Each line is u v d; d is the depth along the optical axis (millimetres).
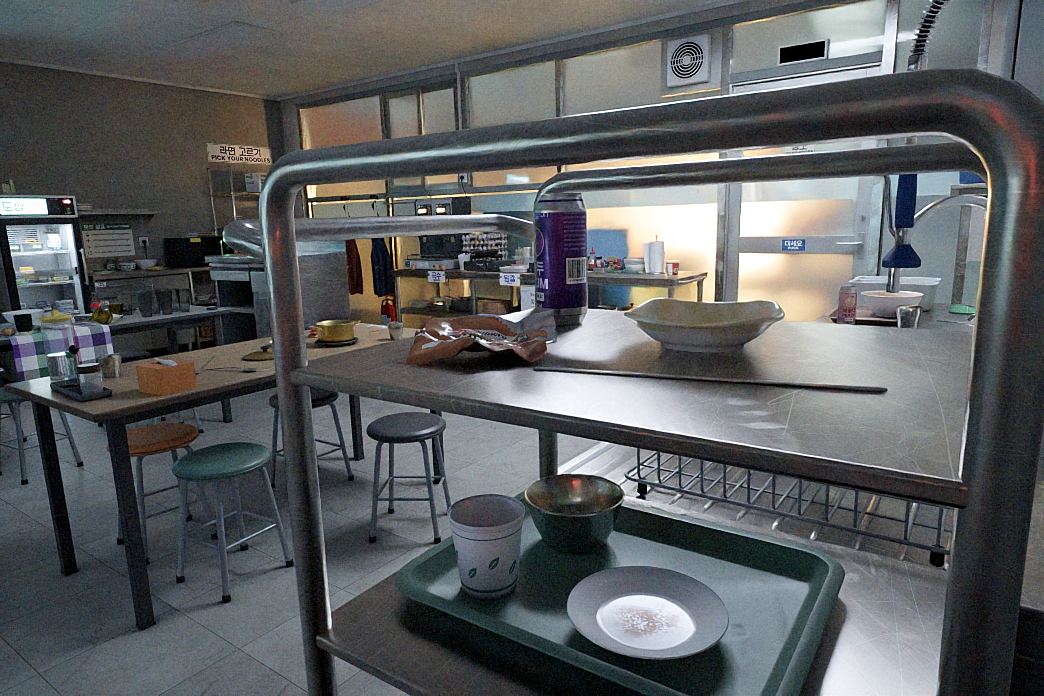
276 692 1876
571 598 592
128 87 6465
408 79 6525
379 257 7186
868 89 275
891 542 824
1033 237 252
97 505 3184
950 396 411
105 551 2728
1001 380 266
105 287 5940
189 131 6971
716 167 703
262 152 7654
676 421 378
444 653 560
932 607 605
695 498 965
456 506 657
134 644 2114
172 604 2330
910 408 389
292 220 530
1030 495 273
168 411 2195
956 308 2571
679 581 618
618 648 526
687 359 536
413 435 2619
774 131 299
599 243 5826
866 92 275
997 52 3846
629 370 504
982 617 284
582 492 779
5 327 3815
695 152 328
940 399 406
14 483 3496
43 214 5482
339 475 3462
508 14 4816
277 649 2065
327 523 2915
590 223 9500
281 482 3393
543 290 713
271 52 5695
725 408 400
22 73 5784
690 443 351
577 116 357
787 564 669
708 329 532
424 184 6691
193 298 6644
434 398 453
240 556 2649
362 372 524
